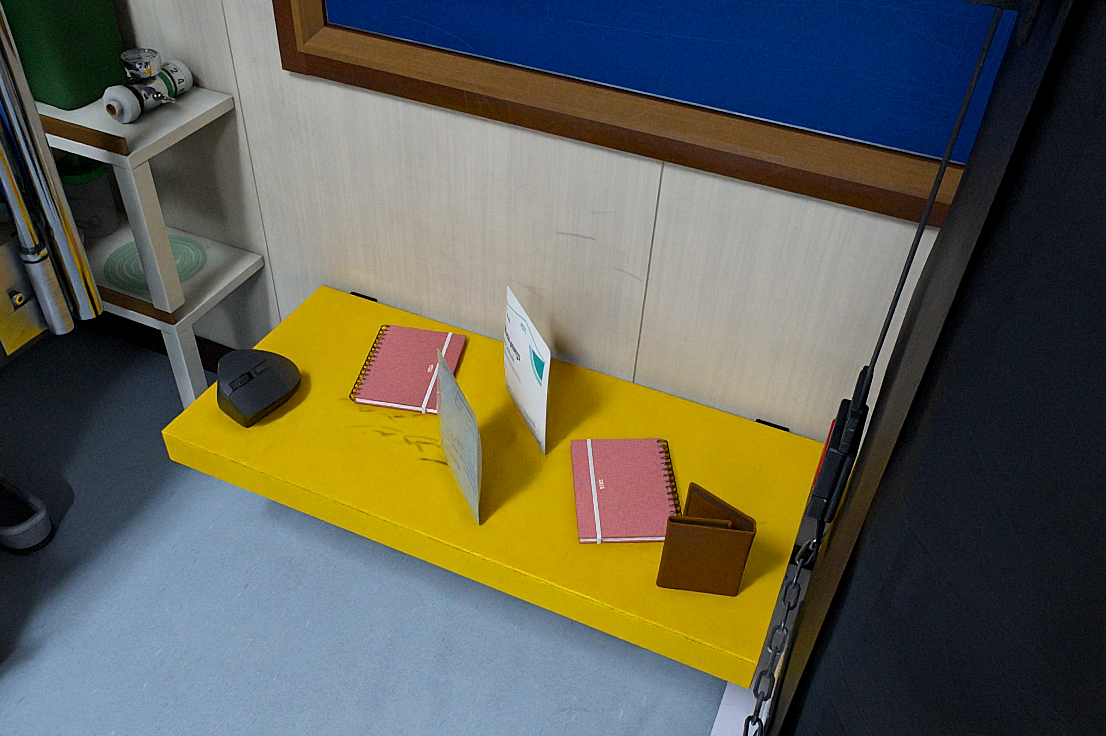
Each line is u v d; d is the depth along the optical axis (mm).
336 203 1311
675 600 1007
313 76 1194
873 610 506
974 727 514
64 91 1190
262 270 1462
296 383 1197
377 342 1289
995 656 476
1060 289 355
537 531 1070
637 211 1117
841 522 646
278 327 1330
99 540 1385
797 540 1337
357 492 1103
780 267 1083
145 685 1212
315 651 1261
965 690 502
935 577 471
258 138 1298
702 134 1011
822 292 1081
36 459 1501
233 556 1373
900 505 470
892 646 511
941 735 526
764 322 1138
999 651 472
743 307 1137
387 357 1270
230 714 1187
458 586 1351
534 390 1106
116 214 1507
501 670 1251
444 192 1220
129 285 1365
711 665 988
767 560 1053
